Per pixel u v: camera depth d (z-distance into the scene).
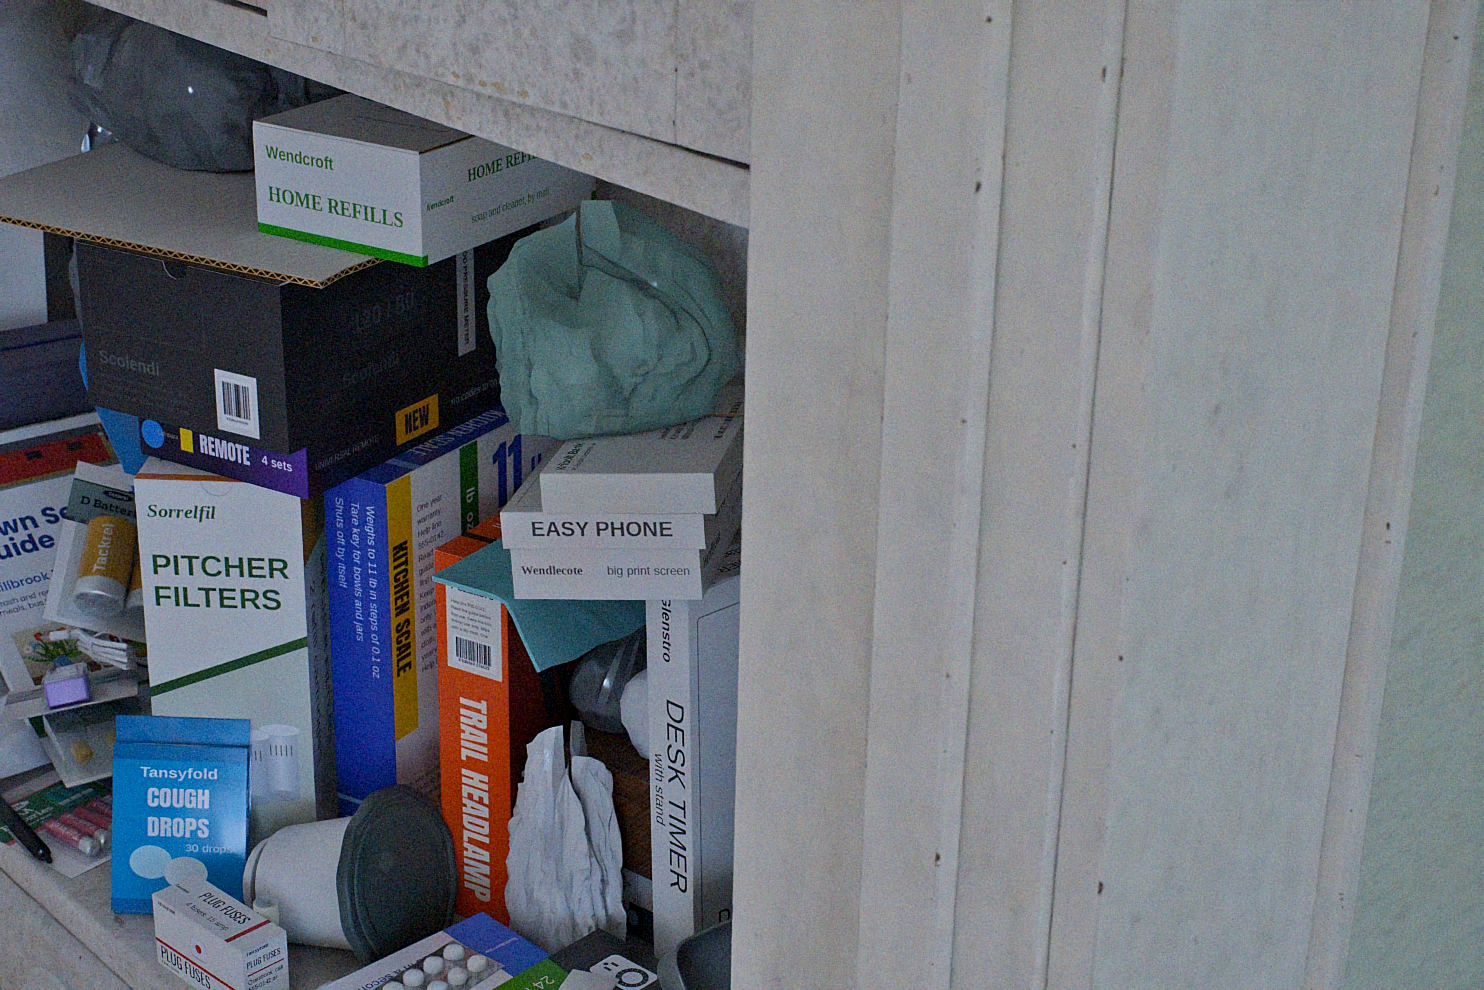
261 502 1.395
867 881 0.848
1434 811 0.966
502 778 1.410
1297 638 0.820
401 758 1.463
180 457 1.410
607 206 1.306
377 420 1.407
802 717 0.873
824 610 0.849
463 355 1.464
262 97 1.454
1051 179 0.721
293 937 1.408
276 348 1.316
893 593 0.801
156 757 1.443
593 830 1.369
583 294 1.304
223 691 1.442
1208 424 0.748
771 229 0.823
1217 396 0.747
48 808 1.570
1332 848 0.872
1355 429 0.804
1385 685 0.849
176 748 1.443
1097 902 0.789
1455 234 0.847
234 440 1.355
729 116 0.876
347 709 1.465
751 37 0.858
